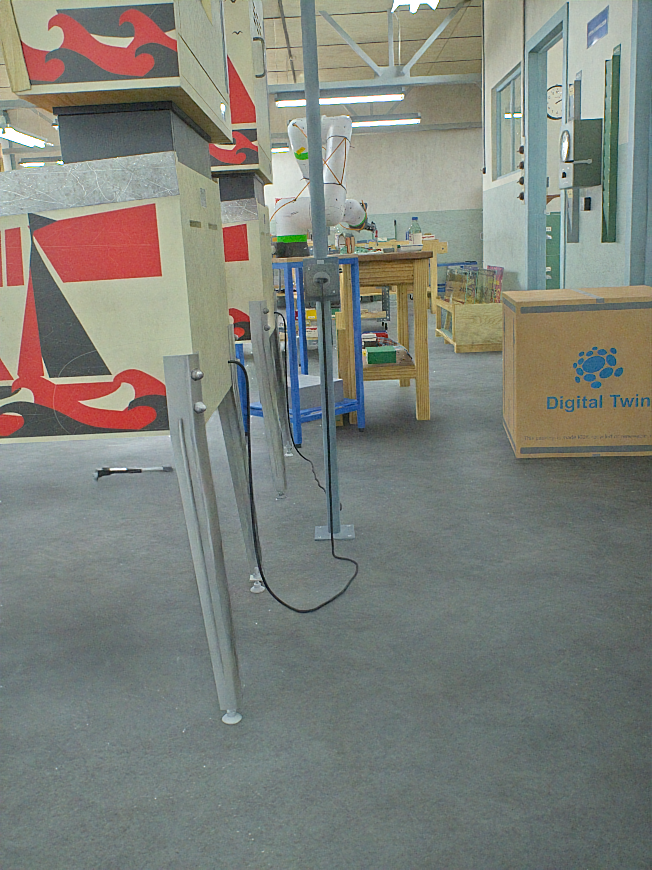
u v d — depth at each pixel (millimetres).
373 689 1631
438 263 11942
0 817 1314
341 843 1217
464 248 12205
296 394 3554
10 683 1730
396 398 4632
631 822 1228
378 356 4089
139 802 1332
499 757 1397
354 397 4014
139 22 1232
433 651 1769
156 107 1371
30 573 2333
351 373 3988
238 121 2580
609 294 3243
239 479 2068
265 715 1561
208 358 1605
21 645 1899
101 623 1990
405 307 4887
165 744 1486
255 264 2755
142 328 1412
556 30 5057
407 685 1639
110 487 3158
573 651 1737
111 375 1431
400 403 4484
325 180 3579
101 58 1243
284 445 3502
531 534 2425
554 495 2774
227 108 1878
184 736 1507
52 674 1758
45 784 1391
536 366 3171
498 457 3286
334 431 2440
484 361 5824
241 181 2740
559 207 7422
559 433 3217
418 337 3947
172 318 1408
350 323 3935
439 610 1962
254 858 1196
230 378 1936
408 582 2132
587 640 1780
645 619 1861
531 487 2875
